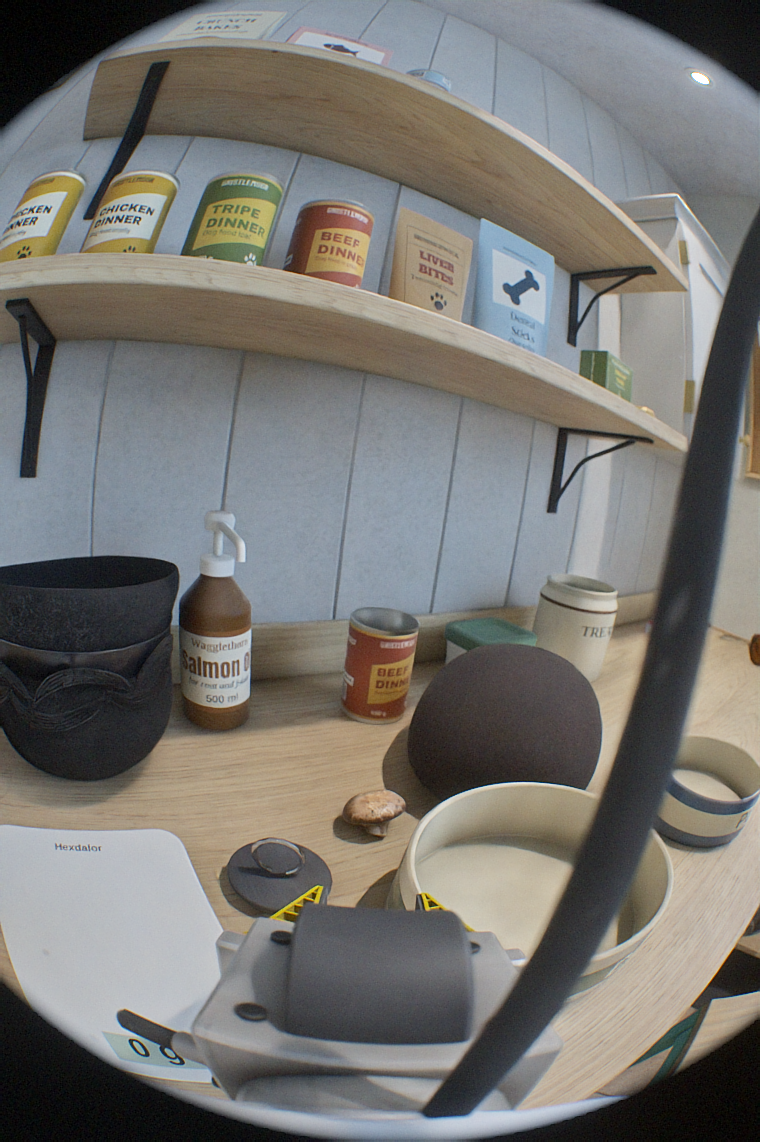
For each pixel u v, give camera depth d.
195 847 0.266
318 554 0.579
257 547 0.534
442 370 0.477
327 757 0.426
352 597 0.620
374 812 0.315
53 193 0.168
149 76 0.149
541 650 0.451
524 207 0.507
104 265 0.204
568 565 0.859
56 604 0.233
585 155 0.666
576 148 0.647
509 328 0.526
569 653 0.659
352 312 0.312
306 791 0.368
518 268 0.527
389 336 0.363
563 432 0.762
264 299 0.280
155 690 0.314
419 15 0.335
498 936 0.216
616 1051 0.087
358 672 0.496
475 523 0.705
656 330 0.741
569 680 0.397
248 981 0.056
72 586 0.385
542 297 0.555
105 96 0.149
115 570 0.417
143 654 0.303
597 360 0.552
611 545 0.933
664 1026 0.093
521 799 0.314
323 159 0.430
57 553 0.399
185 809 0.304
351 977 0.051
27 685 0.228
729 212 0.825
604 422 0.592
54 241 0.207
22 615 0.220
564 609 0.659
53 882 0.154
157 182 0.232
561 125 0.610
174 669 0.492
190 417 0.455
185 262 0.236
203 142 0.336
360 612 0.539
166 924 0.171
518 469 0.729
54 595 0.233
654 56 0.265
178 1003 0.111
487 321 0.519
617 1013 0.127
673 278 0.569
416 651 0.682
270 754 0.412
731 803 0.279
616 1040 0.099
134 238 0.245
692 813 0.299
